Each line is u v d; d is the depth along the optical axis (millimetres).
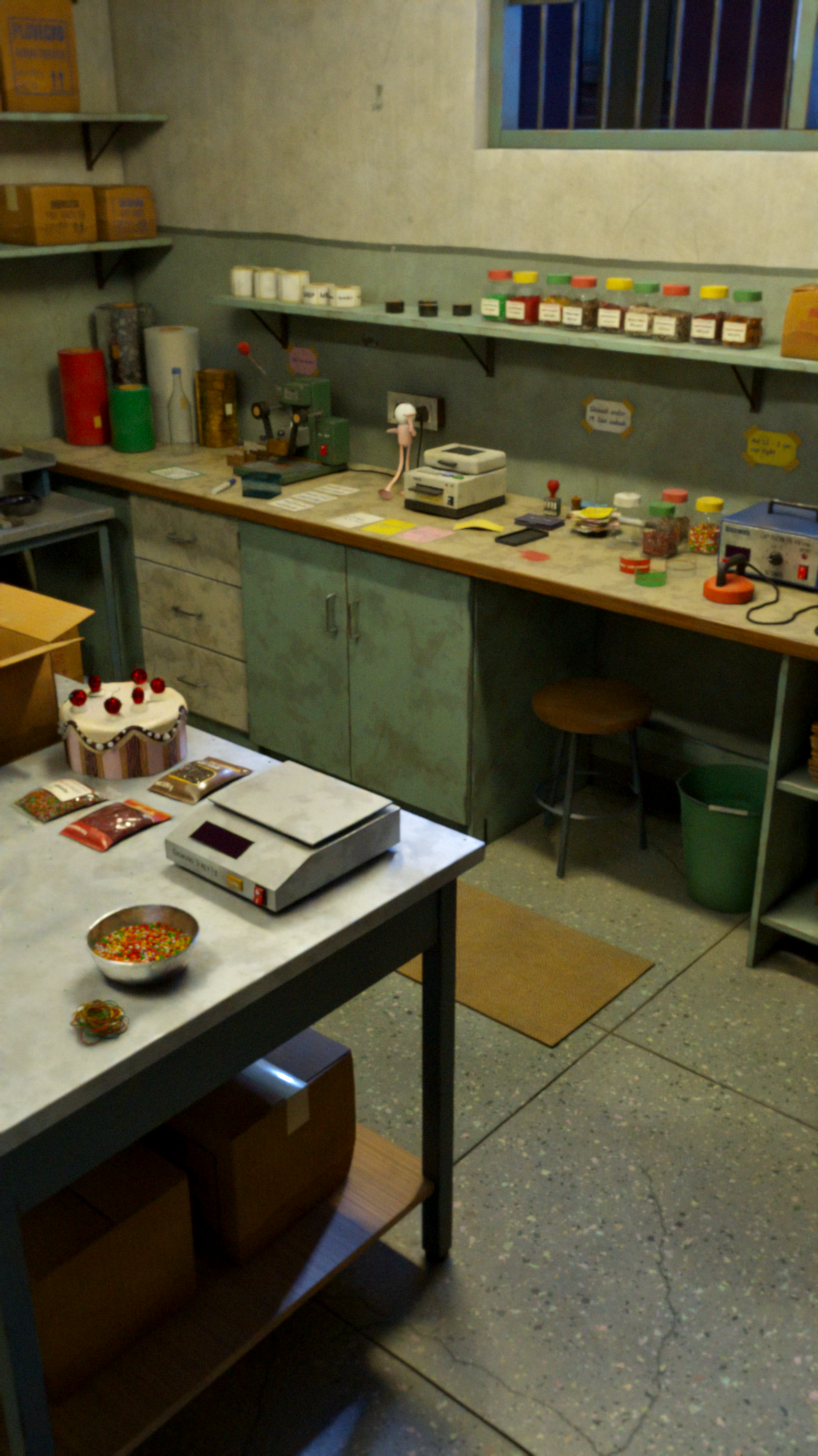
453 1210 2488
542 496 3873
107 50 4421
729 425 3425
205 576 4063
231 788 2040
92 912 1876
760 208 3199
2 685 2261
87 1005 1644
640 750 3931
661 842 3762
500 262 3718
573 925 3372
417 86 3714
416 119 3750
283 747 4048
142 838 2071
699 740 3786
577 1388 2139
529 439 3840
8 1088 1534
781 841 3124
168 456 4375
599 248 3507
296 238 4173
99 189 4310
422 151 3770
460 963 3197
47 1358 1861
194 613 4110
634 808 3562
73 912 1876
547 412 3771
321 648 3799
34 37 3940
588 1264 2370
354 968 1945
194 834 1965
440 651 3503
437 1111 2230
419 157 3783
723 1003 3072
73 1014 1639
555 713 3430
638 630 3803
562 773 3747
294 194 4122
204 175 4343
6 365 4444
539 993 3087
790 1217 2472
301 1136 2157
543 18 3510
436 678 3543
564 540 3485
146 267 4660
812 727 2978
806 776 3024
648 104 6191
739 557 3038
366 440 4248
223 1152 2043
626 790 4011
